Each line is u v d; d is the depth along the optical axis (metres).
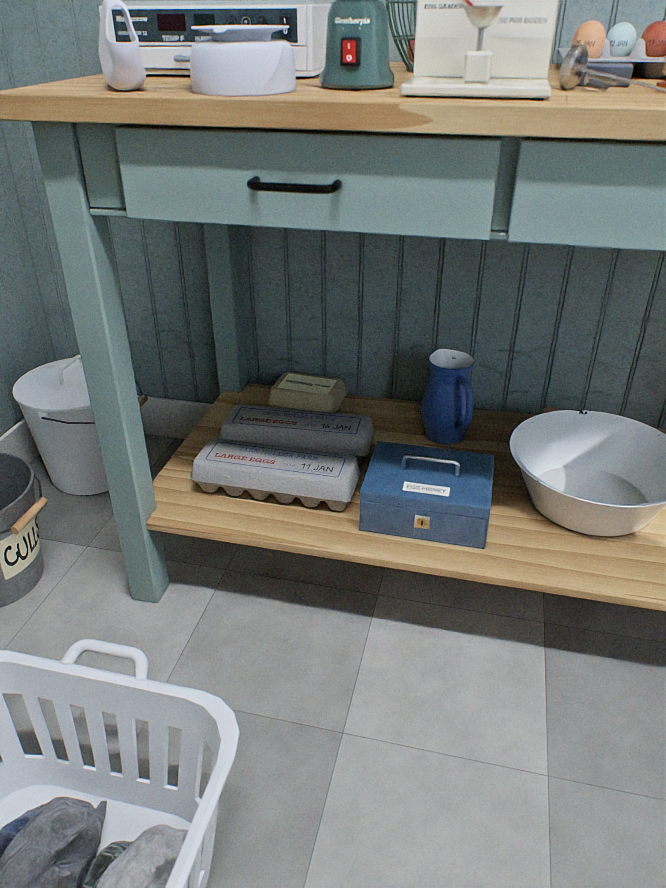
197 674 1.168
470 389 1.301
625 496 1.259
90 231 0.939
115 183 0.901
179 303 1.609
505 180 0.789
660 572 1.096
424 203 0.804
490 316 1.451
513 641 1.225
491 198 0.784
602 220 0.768
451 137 0.763
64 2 1.328
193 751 0.882
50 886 0.811
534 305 1.417
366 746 1.053
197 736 0.867
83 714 1.103
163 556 1.302
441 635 1.237
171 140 0.835
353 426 1.343
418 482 1.161
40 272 1.655
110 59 0.813
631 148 0.726
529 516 1.217
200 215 0.875
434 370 1.347
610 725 1.081
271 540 1.168
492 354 1.493
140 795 0.951
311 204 0.835
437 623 1.261
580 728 1.077
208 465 1.236
